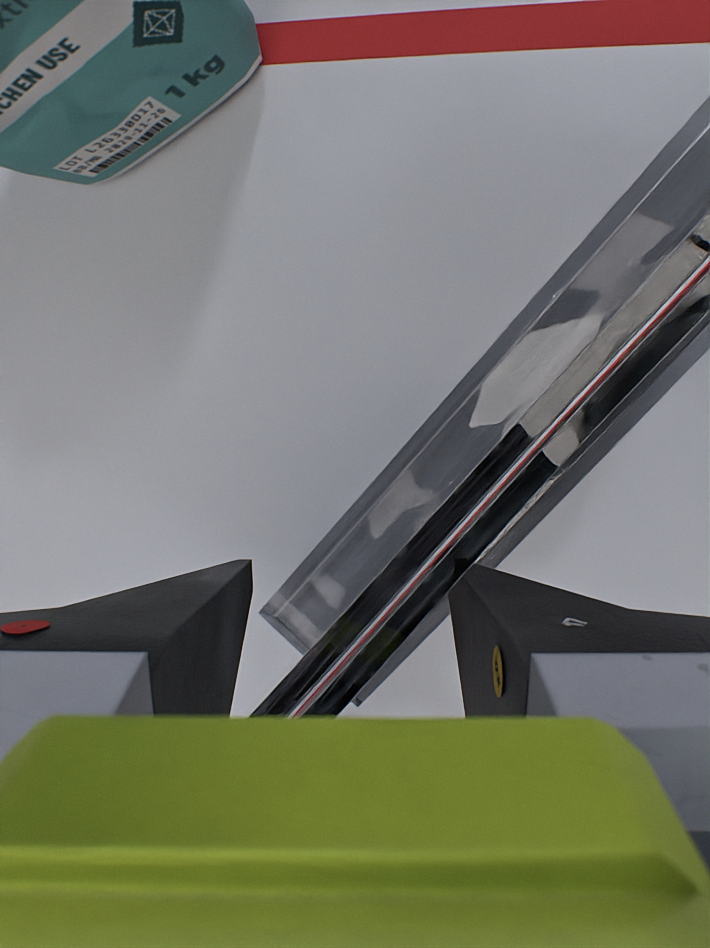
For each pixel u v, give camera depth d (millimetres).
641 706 58
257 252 259
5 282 287
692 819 58
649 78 219
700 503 234
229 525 277
